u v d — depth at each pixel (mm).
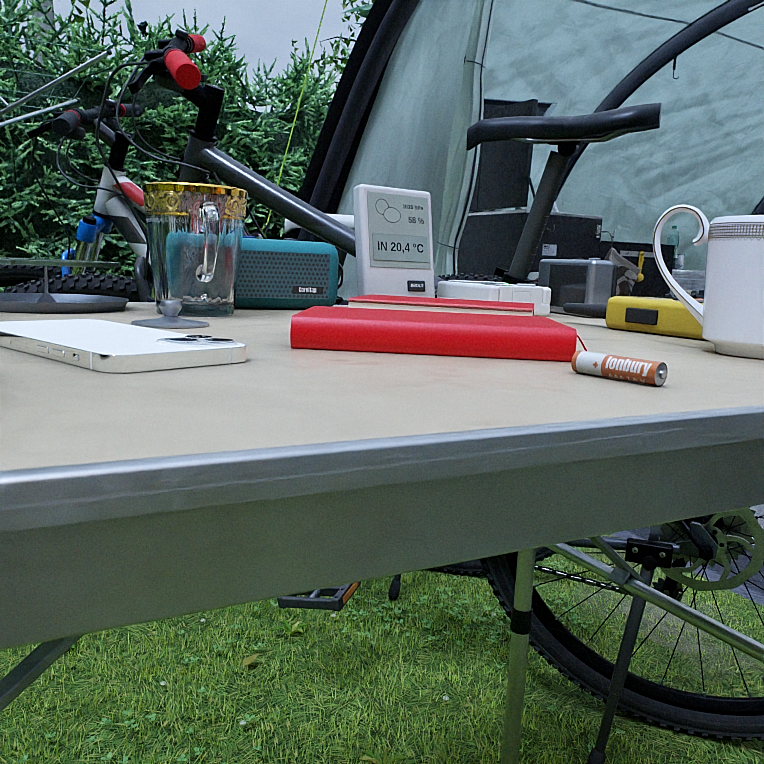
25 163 5033
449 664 1357
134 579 173
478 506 220
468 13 2893
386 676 1326
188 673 1310
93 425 198
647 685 1215
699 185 5647
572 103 4468
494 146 3055
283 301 667
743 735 1155
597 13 3704
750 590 1759
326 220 1202
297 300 672
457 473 204
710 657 1446
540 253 2982
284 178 5777
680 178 5500
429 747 1138
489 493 221
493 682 1325
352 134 3588
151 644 1394
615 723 1220
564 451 222
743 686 1346
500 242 3060
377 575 206
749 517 1043
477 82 2735
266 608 1555
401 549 209
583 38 3894
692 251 6141
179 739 1131
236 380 280
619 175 5252
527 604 890
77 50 5128
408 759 1109
